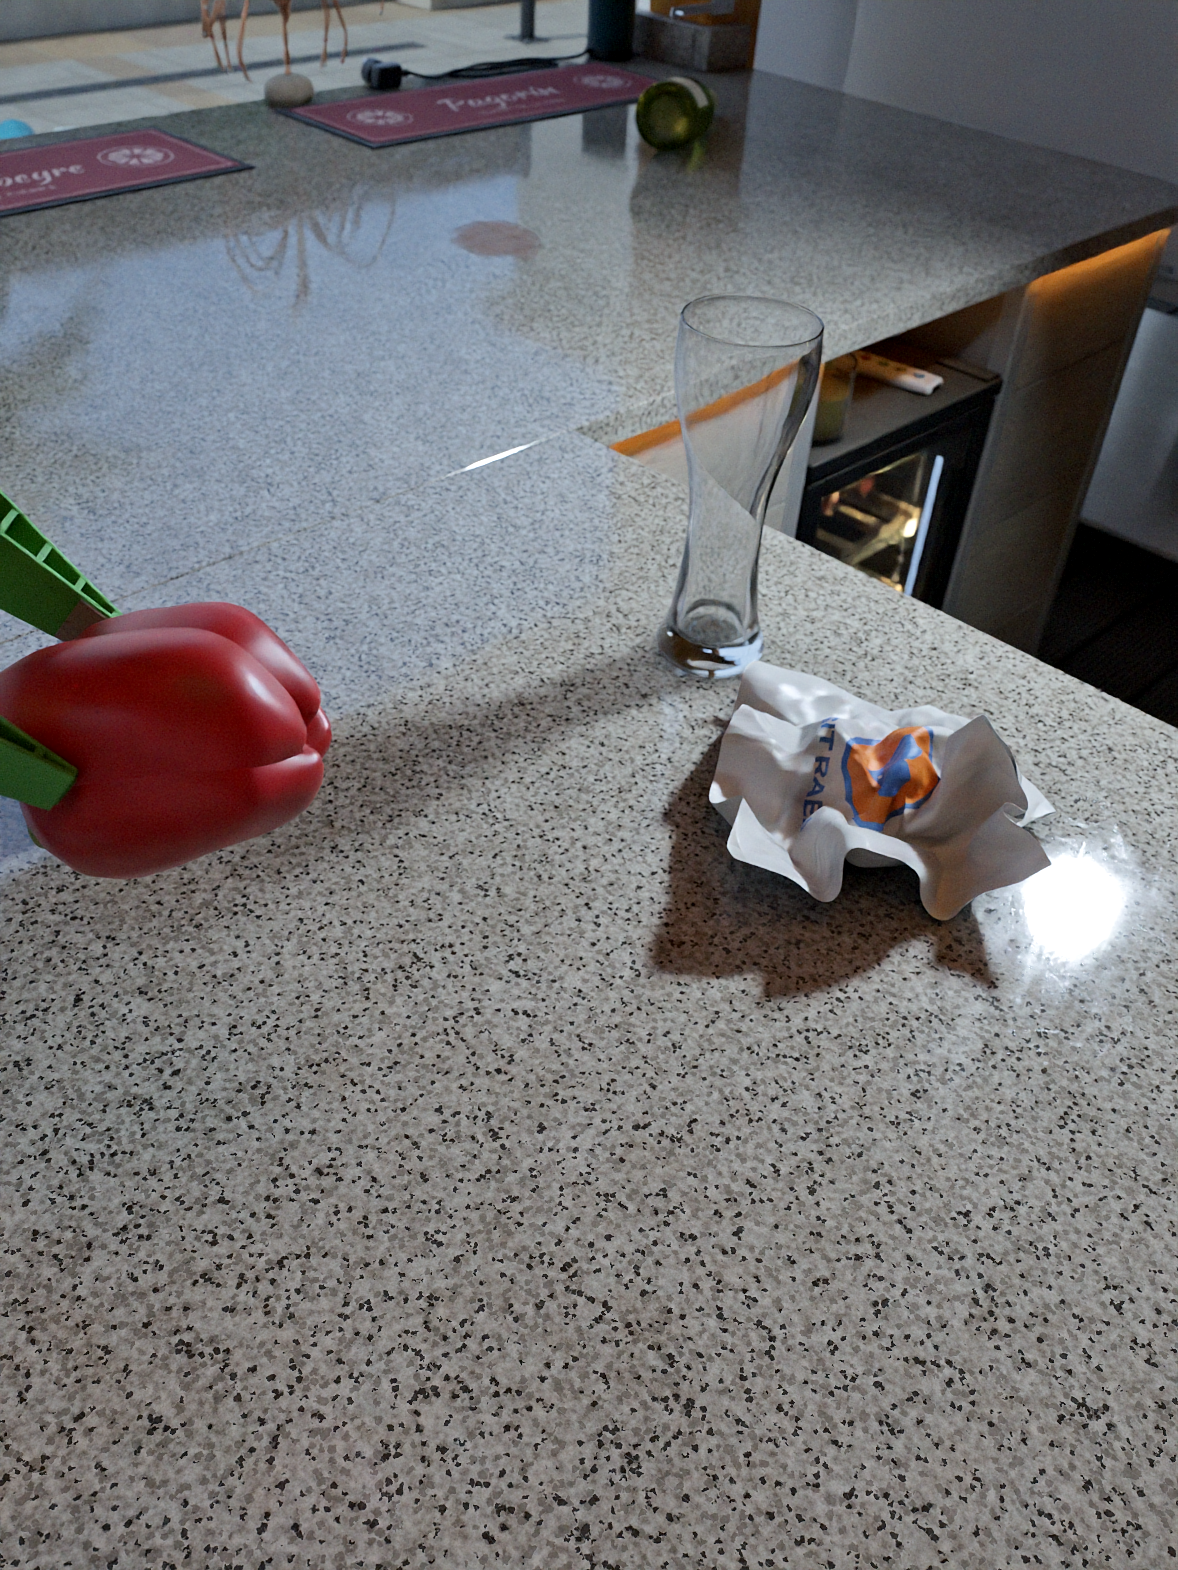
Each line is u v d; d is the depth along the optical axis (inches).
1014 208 67.49
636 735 31.90
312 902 27.00
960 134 78.49
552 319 51.99
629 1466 18.86
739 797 28.15
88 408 43.59
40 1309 20.09
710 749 31.66
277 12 271.15
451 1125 23.09
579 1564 17.83
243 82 225.36
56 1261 20.70
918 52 93.63
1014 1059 24.98
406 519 39.21
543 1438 19.09
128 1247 20.96
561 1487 18.58
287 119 72.02
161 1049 23.95
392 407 45.01
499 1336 20.22
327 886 27.38
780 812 29.07
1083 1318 21.02
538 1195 22.14
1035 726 33.18
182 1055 23.88
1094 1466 19.24
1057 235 64.45
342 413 44.42
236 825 14.21
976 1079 24.56
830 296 55.89
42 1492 18.10
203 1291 20.48
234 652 14.25
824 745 29.65
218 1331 20.00
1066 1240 22.08
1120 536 100.61
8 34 239.08
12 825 28.19
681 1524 18.30
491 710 32.31
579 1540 18.06
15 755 13.41
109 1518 17.90
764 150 72.99
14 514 15.71
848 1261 21.55
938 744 29.94
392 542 38.15
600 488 41.44
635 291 54.92
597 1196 22.19
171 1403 19.14
